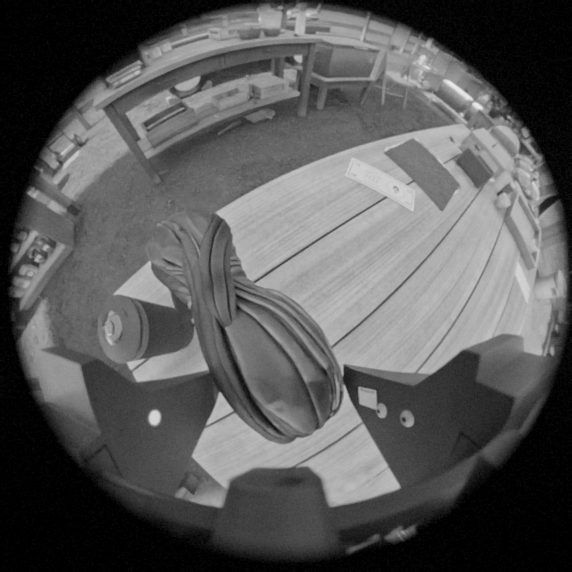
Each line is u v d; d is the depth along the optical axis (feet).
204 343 0.243
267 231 0.997
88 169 4.323
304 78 3.569
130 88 1.575
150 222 3.949
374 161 1.178
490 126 2.722
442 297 0.992
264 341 0.245
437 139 1.411
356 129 5.121
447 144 1.420
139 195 4.111
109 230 3.841
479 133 1.288
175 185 4.209
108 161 4.433
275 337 0.245
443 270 1.032
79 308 3.305
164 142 3.566
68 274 3.455
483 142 1.226
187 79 2.188
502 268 1.100
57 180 4.231
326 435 0.793
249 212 1.015
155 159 4.425
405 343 0.919
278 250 0.978
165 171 4.245
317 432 0.796
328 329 0.913
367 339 0.915
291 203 1.042
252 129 4.797
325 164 1.129
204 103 5.213
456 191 1.216
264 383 0.221
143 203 4.059
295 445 0.773
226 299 0.269
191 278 0.302
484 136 1.301
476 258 1.088
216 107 3.898
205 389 0.246
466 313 0.976
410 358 0.902
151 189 4.164
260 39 2.018
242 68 6.246
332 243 1.007
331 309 0.934
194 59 1.800
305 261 0.977
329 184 1.091
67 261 3.532
